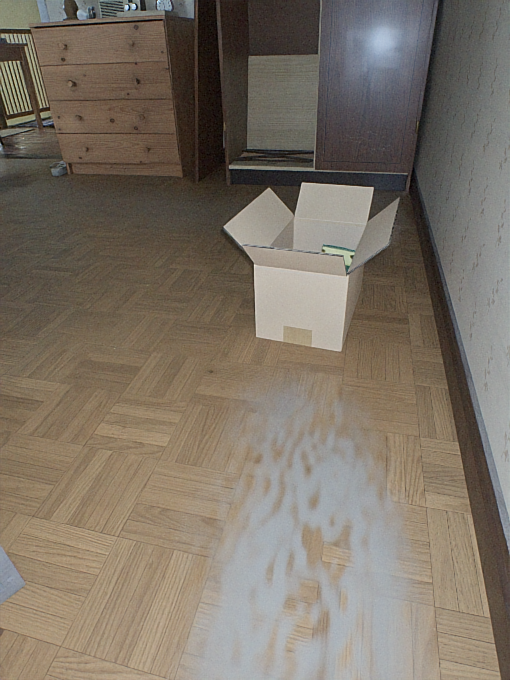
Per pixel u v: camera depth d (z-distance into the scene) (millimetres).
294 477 774
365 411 909
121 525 704
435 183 1548
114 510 728
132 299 1341
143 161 2561
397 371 1016
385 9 1807
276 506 727
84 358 1091
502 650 523
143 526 702
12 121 5748
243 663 539
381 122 2045
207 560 653
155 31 2169
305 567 640
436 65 1829
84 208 2133
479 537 654
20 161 3135
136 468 800
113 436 868
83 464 811
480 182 944
